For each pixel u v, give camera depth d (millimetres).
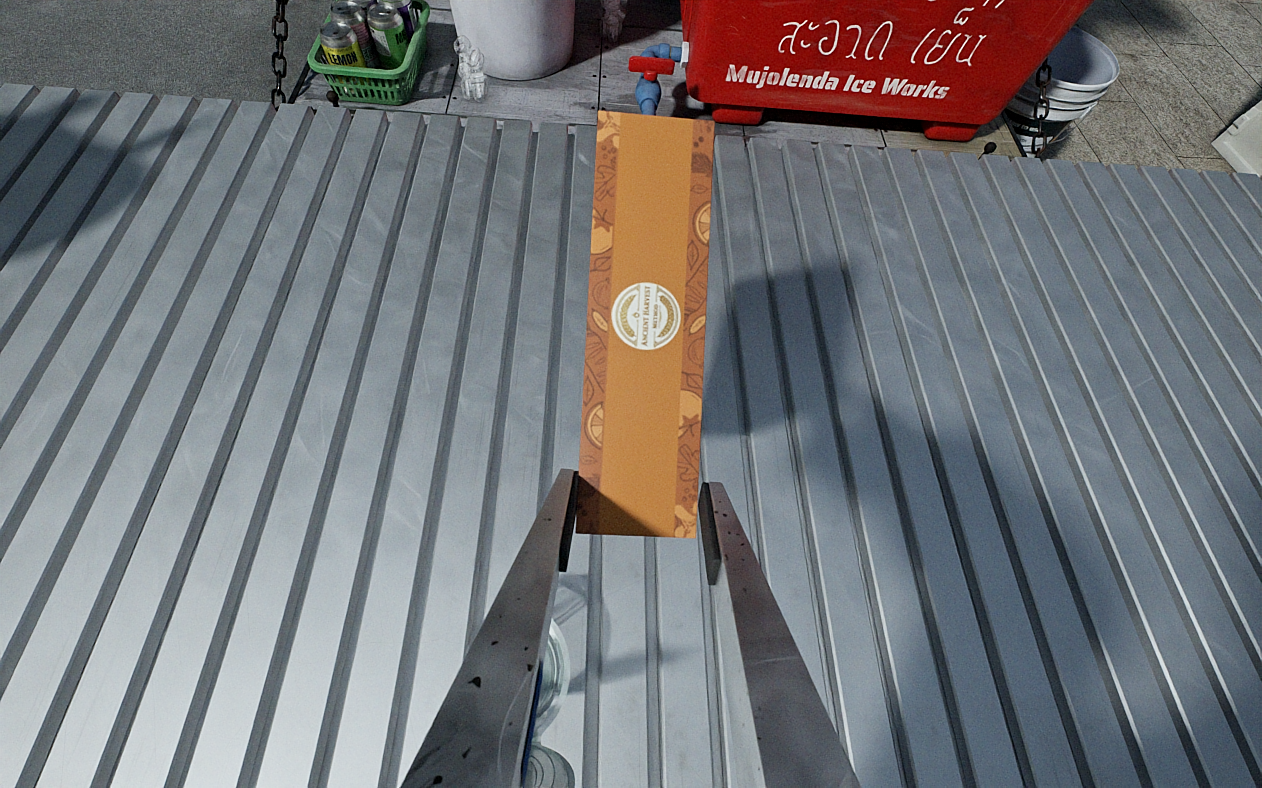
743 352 464
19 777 297
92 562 350
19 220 471
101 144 519
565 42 1155
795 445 437
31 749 303
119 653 327
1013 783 332
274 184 513
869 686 351
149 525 363
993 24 942
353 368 430
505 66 1135
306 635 340
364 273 472
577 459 408
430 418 414
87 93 550
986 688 355
